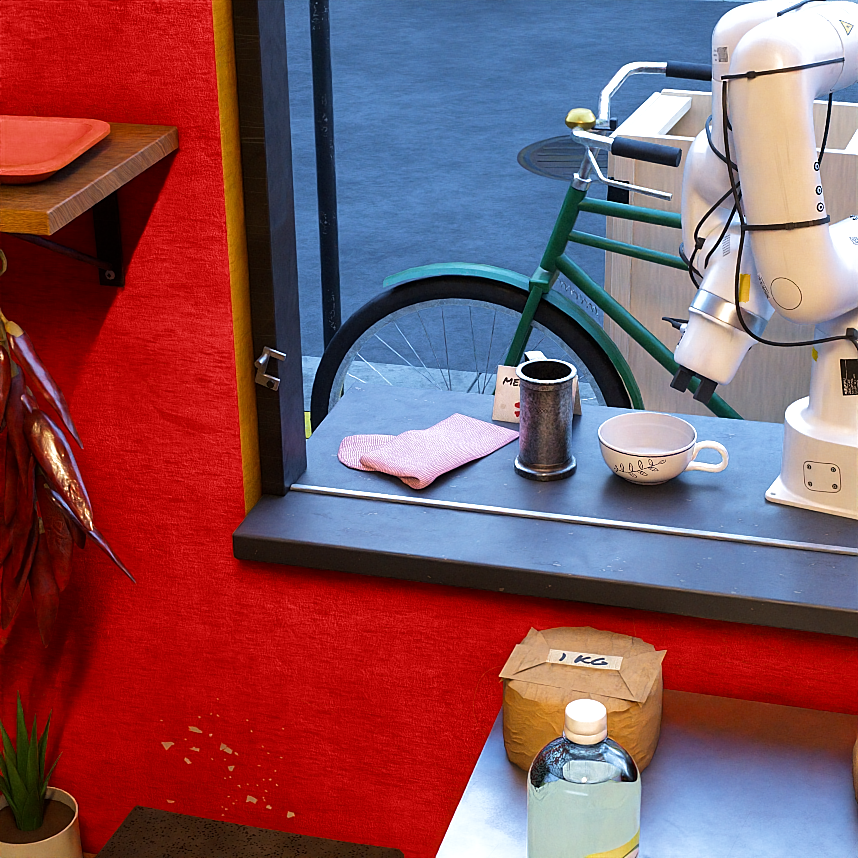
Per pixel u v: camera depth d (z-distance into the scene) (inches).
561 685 61.73
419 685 71.08
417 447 73.87
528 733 61.85
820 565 65.39
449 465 72.45
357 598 70.19
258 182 65.78
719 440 75.20
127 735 76.32
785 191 62.28
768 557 66.00
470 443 74.77
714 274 70.18
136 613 73.51
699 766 62.91
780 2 65.82
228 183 64.76
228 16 63.19
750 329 69.85
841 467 68.17
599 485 71.57
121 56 63.49
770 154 62.14
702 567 65.40
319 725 73.27
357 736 72.97
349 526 68.74
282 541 67.94
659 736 64.13
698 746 64.01
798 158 61.82
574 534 67.86
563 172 249.95
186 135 64.05
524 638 64.86
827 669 65.75
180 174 64.75
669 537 67.52
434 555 66.55
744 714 65.79
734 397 146.95
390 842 74.76
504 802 61.21
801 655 65.81
